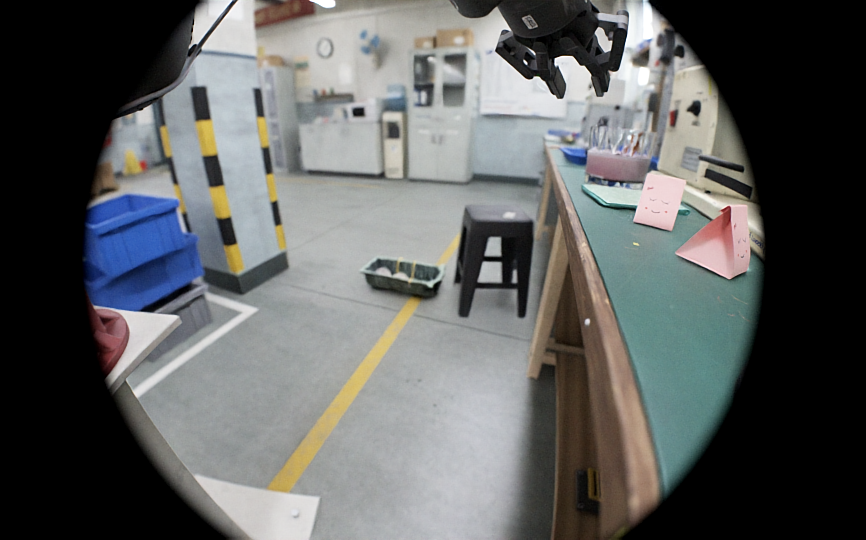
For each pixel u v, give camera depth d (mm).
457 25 3836
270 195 1621
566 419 776
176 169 1360
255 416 898
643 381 127
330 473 752
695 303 185
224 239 1418
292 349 1194
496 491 715
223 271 1540
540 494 701
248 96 1366
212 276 1602
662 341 151
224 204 1358
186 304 1190
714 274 223
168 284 1174
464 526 638
